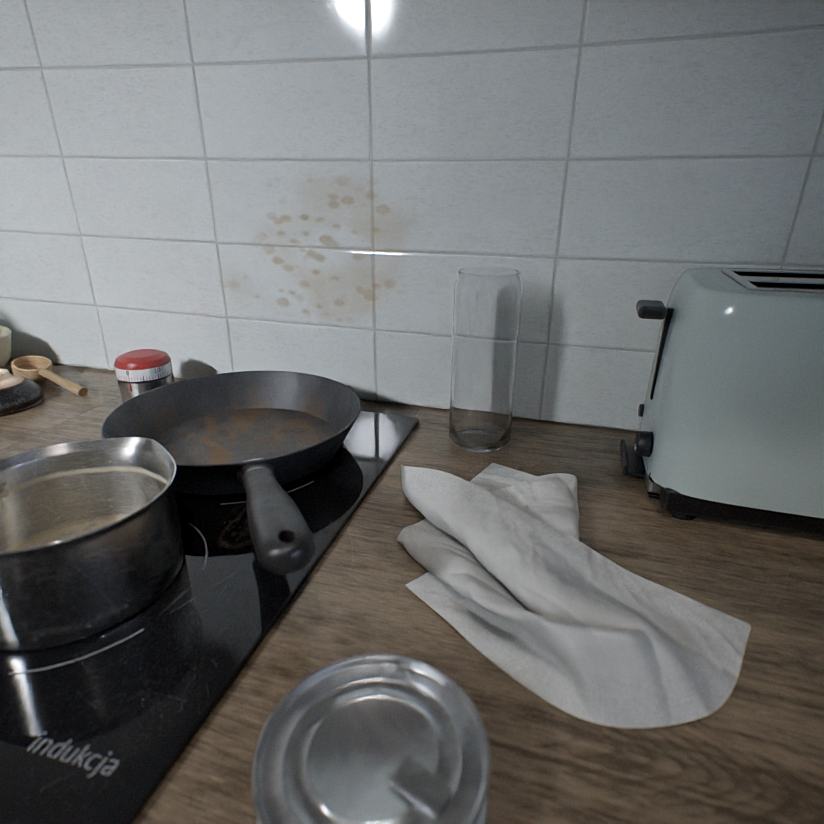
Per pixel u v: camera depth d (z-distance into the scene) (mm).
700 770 270
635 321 579
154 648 328
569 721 291
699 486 443
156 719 286
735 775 268
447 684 277
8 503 397
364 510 473
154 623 346
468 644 338
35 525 415
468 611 360
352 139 593
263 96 604
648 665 292
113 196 700
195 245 692
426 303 635
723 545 433
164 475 406
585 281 579
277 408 654
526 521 419
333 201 622
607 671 290
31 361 763
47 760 267
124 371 656
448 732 256
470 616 356
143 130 657
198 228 683
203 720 288
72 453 415
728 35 479
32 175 722
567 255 575
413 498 459
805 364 390
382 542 431
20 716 288
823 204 501
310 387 647
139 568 346
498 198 573
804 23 463
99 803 249
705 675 313
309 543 294
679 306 454
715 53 484
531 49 521
